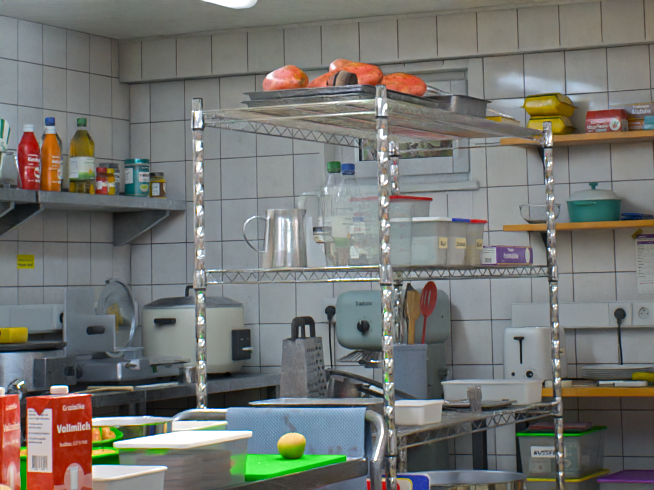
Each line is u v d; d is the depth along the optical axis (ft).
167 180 24.343
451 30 22.676
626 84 21.993
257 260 23.694
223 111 14.306
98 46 24.108
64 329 20.988
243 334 22.564
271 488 11.614
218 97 24.169
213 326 22.346
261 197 23.768
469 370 22.398
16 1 21.205
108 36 24.267
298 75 14.509
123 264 24.271
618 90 22.026
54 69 23.136
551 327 17.016
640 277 21.675
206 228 24.037
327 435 13.350
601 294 21.845
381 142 13.711
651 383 20.238
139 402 20.057
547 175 17.180
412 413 14.305
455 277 14.788
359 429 13.246
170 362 21.497
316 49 23.382
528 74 22.497
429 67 23.025
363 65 14.743
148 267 24.319
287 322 23.434
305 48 23.446
